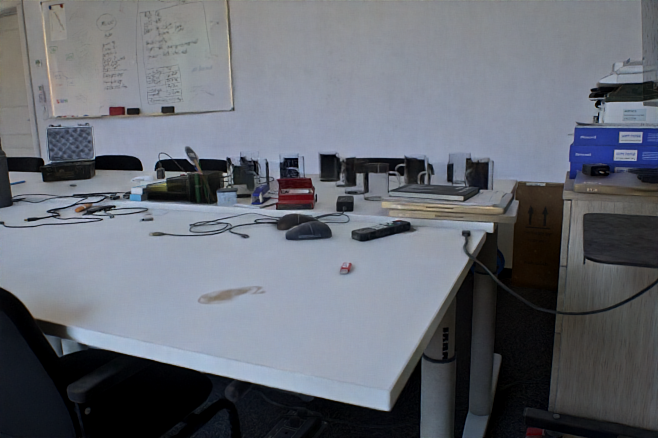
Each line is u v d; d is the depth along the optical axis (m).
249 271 1.002
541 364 2.087
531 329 2.418
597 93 2.439
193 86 3.864
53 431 0.808
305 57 3.445
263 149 3.731
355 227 1.345
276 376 0.622
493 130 3.021
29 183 2.386
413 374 2.049
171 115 4.035
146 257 1.120
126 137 4.290
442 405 1.057
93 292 0.905
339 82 3.377
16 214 1.702
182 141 4.038
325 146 3.513
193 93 3.877
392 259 1.054
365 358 0.640
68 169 2.429
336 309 0.801
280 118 3.620
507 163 3.024
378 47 3.218
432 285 0.894
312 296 0.859
